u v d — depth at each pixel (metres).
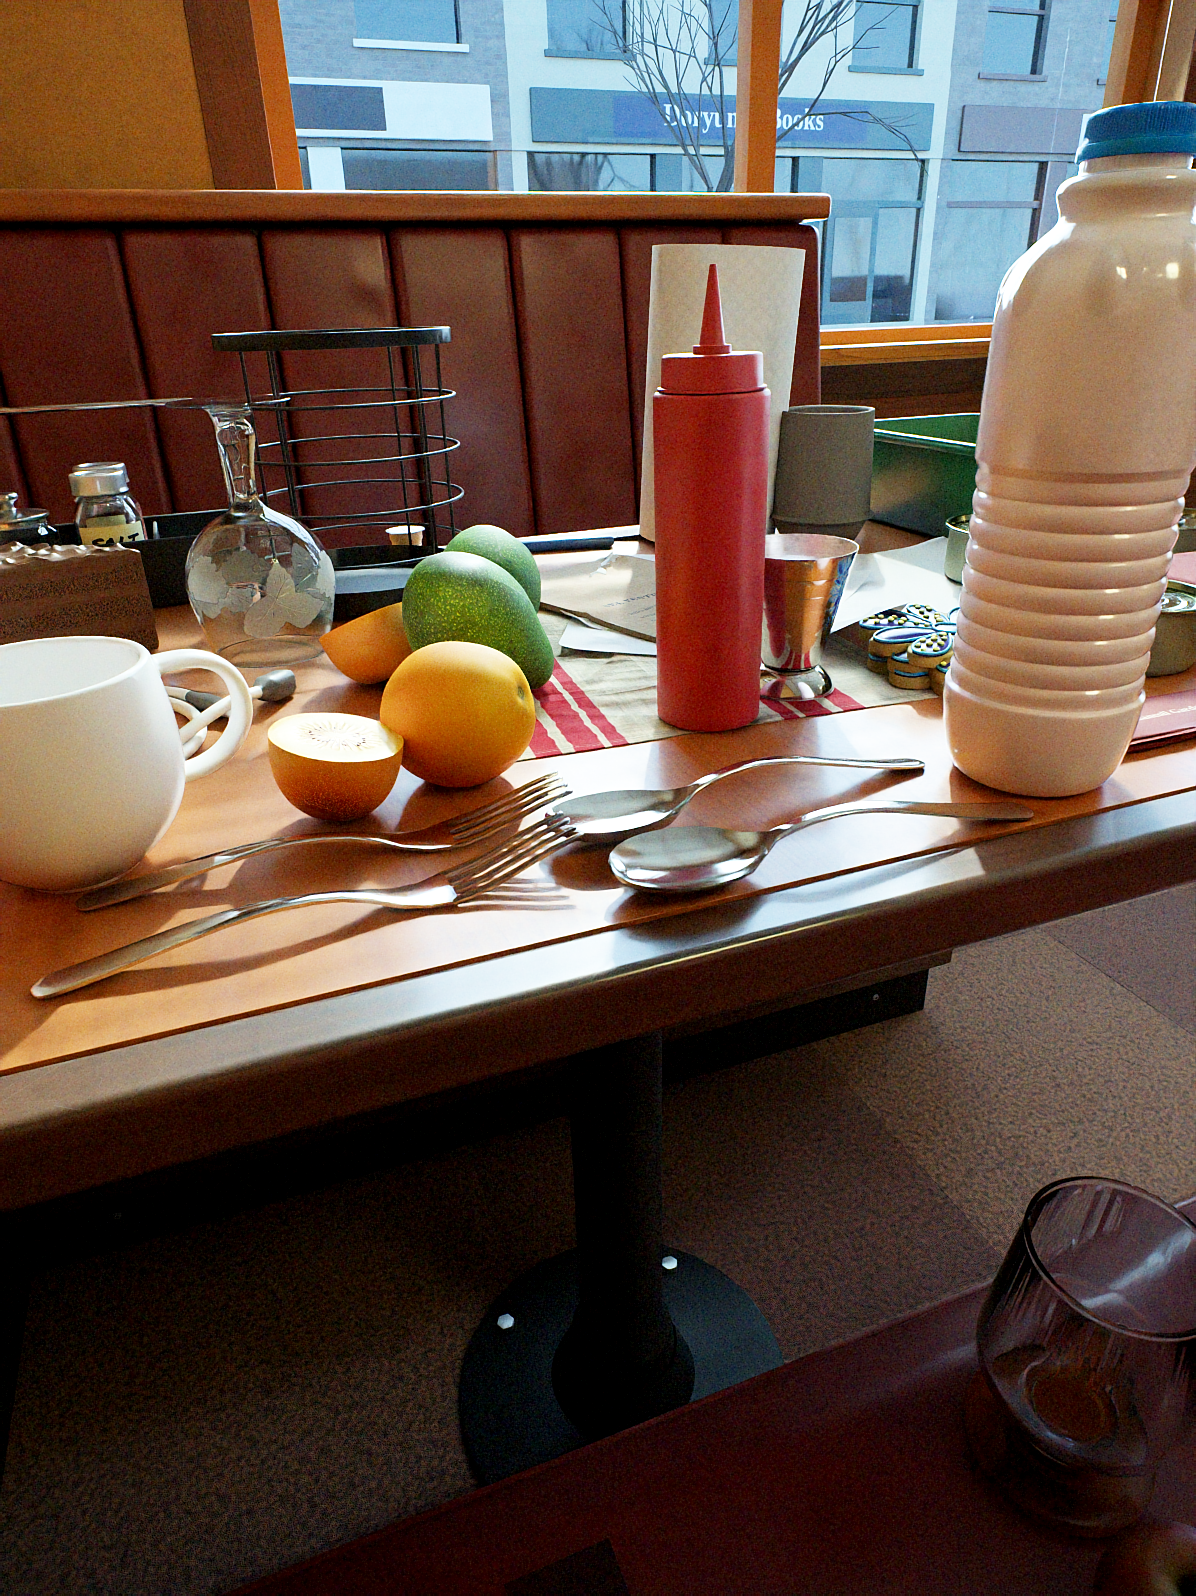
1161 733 0.470
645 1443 0.493
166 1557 0.852
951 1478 0.458
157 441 1.167
